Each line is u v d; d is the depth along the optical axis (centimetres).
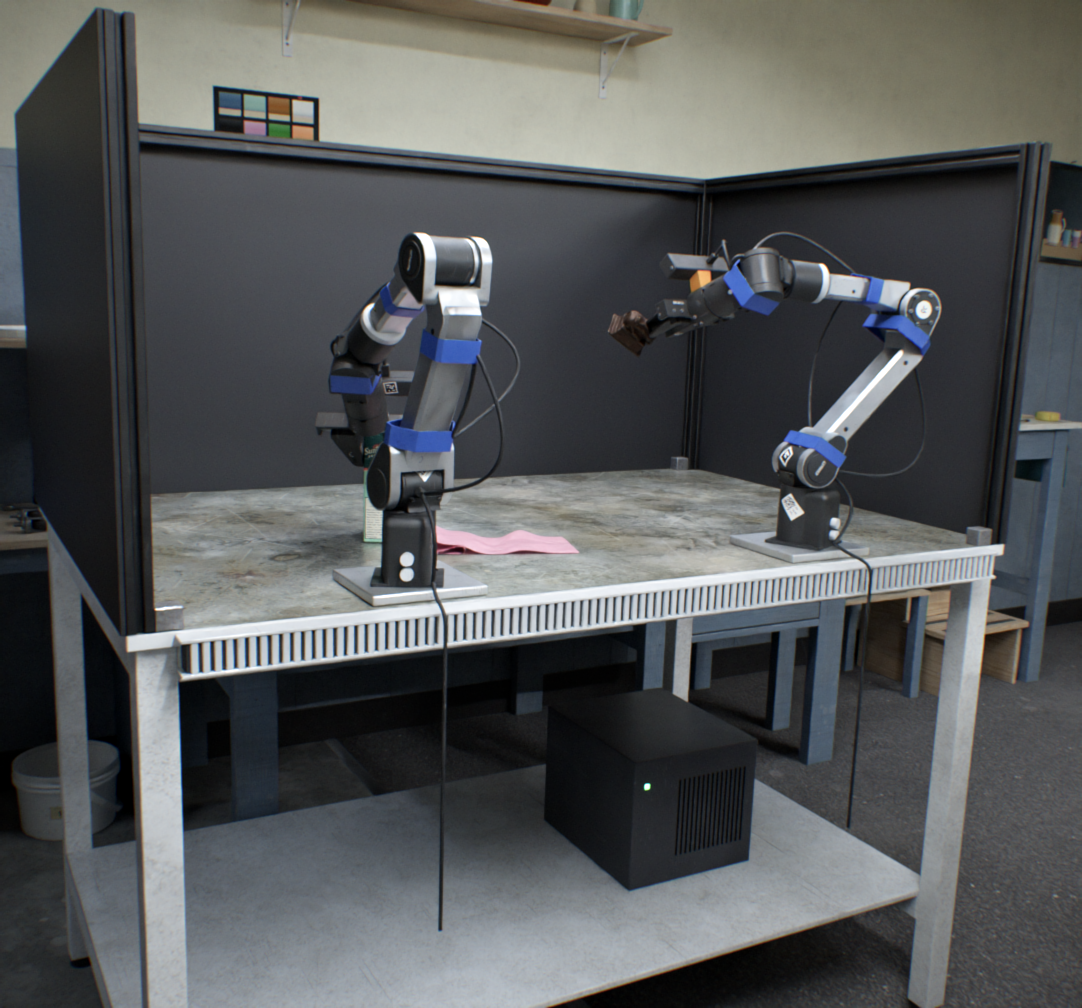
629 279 247.5
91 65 116.2
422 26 299.8
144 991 135.8
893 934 233.4
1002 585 402.5
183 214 201.4
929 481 203.3
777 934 189.2
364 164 215.2
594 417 249.7
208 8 274.2
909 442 206.8
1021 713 364.8
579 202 238.3
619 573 160.3
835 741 335.8
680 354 257.5
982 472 193.2
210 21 275.0
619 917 191.8
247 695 235.9
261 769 240.4
